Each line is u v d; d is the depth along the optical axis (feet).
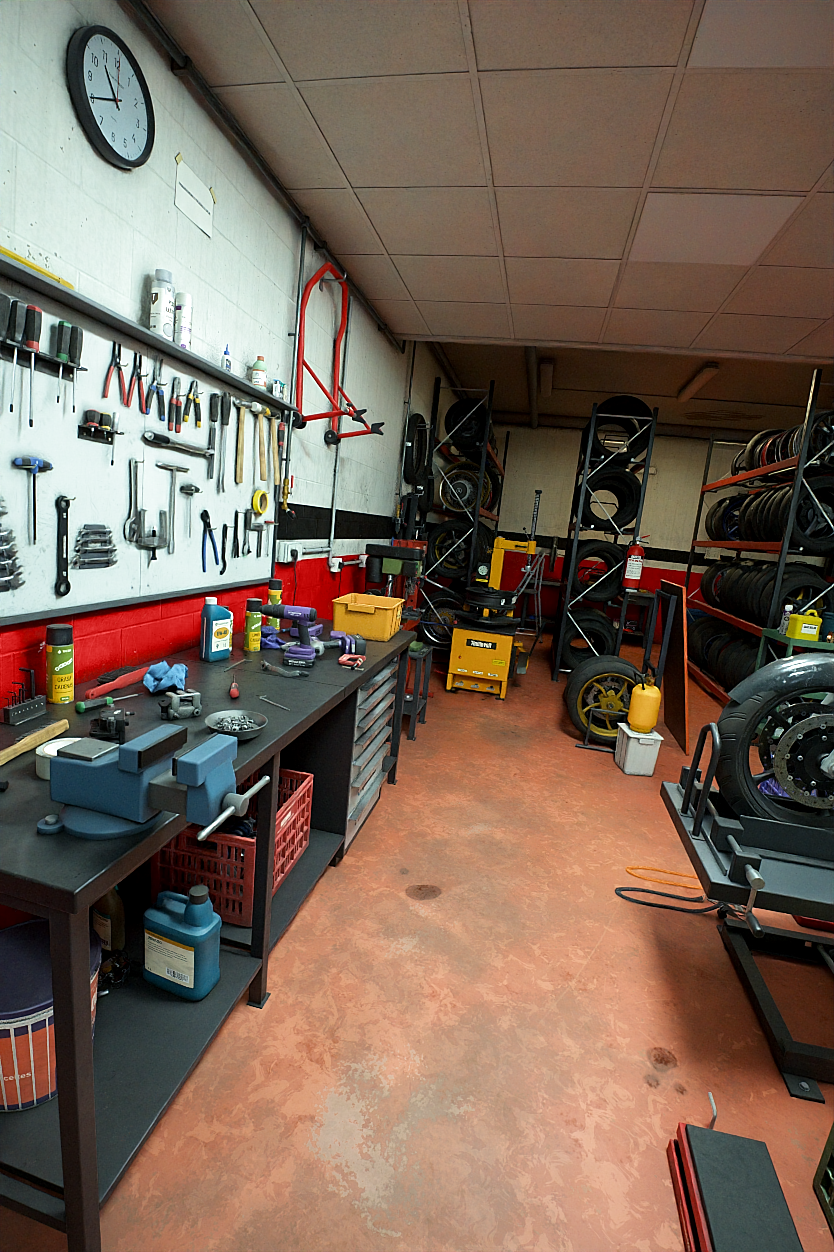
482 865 8.117
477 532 20.397
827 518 14.556
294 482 9.651
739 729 5.514
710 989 6.146
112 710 4.332
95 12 4.498
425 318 12.484
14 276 4.088
